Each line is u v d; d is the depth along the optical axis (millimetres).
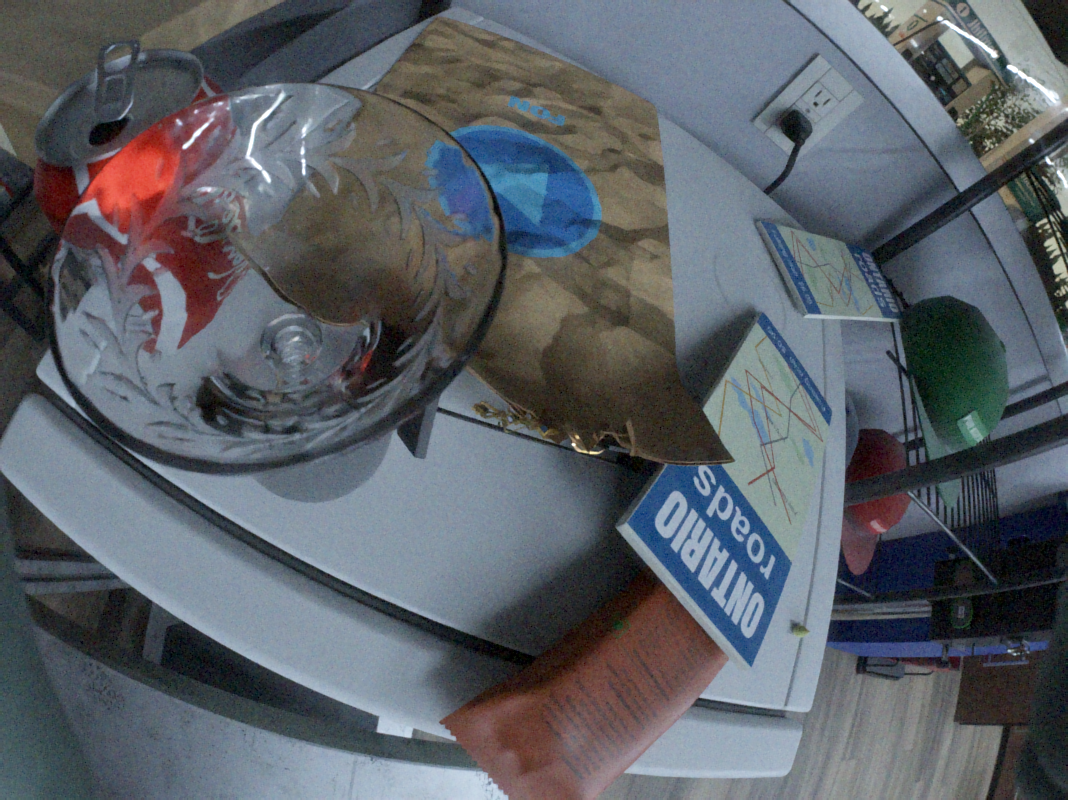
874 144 345
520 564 182
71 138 60
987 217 339
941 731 1538
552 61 325
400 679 148
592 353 230
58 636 152
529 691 144
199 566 132
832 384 323
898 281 468
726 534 189
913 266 438
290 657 135
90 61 89
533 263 235
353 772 201
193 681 214
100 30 93
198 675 498
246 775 173
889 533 1072
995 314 411
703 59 356
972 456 237
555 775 138
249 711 211
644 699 155
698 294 284
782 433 247
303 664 136
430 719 146
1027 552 459
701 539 181
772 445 236
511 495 191
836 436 303
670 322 261
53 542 591
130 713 156
